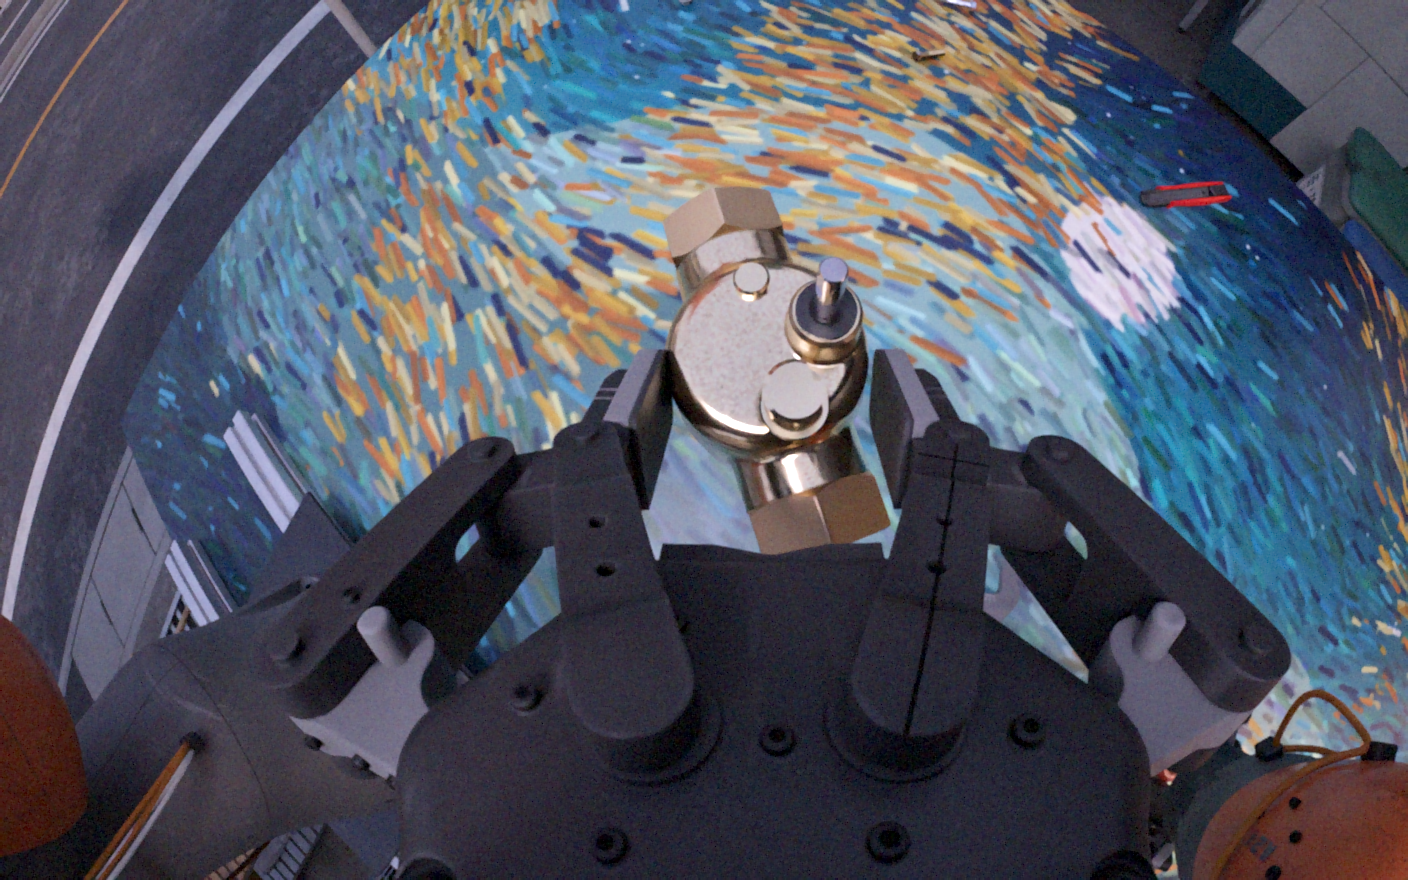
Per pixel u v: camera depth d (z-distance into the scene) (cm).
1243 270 52.3
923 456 9.3
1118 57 58.3
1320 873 8.2
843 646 6.0
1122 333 50.4
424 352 49.4
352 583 6.1
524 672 5.4
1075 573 9.2
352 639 5.5
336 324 50.0
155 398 47.9
